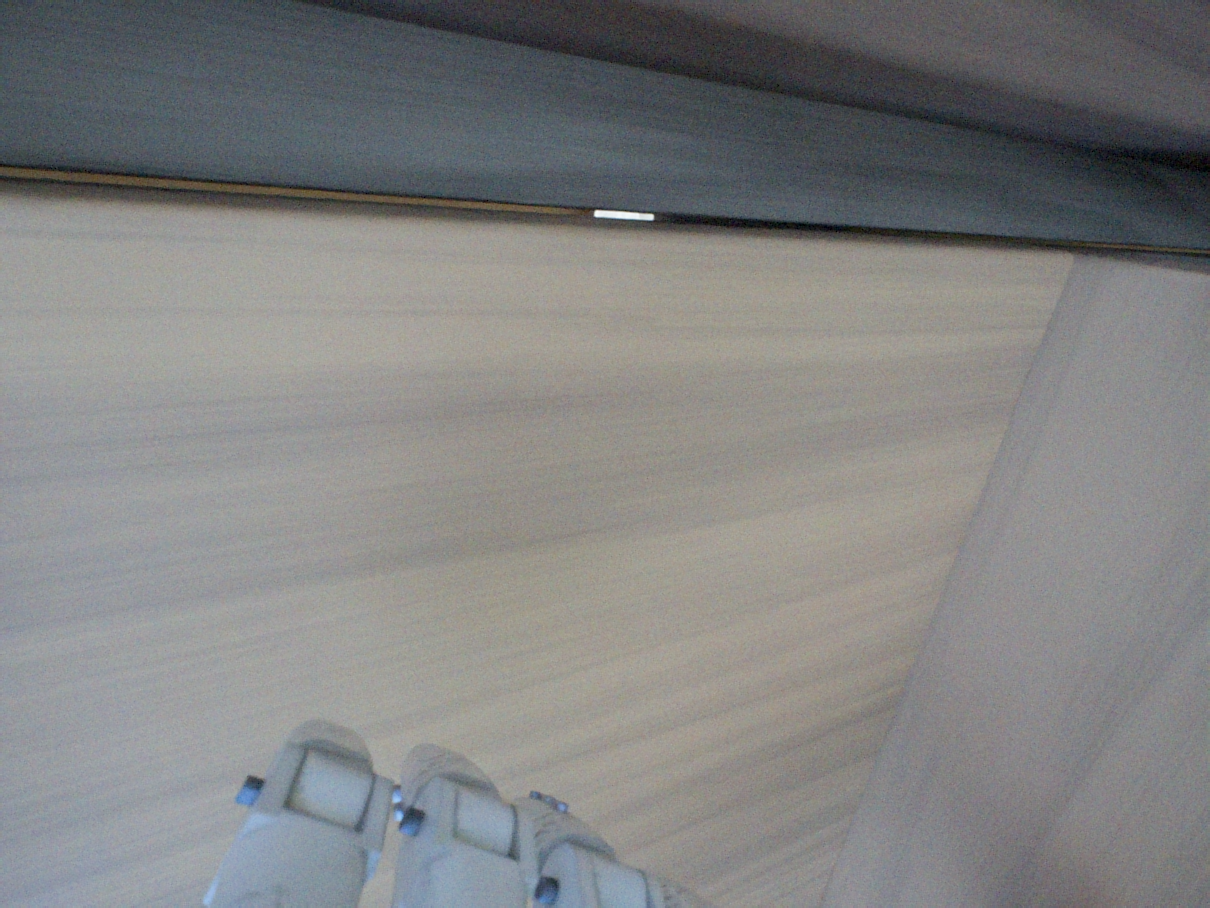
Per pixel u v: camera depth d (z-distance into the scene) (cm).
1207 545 18.2
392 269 10.9
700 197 17.2
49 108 10.8
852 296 16.2
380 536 12.9
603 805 20.7
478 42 13.3
